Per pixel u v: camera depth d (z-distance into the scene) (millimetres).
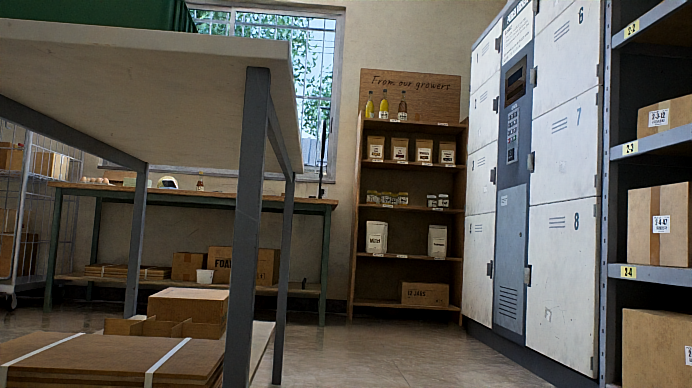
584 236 2026
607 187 1889
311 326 3480
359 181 3975
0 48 828
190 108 1150
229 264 3661
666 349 1575
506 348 2851
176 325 1384
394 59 4425
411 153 4342
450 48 4460
